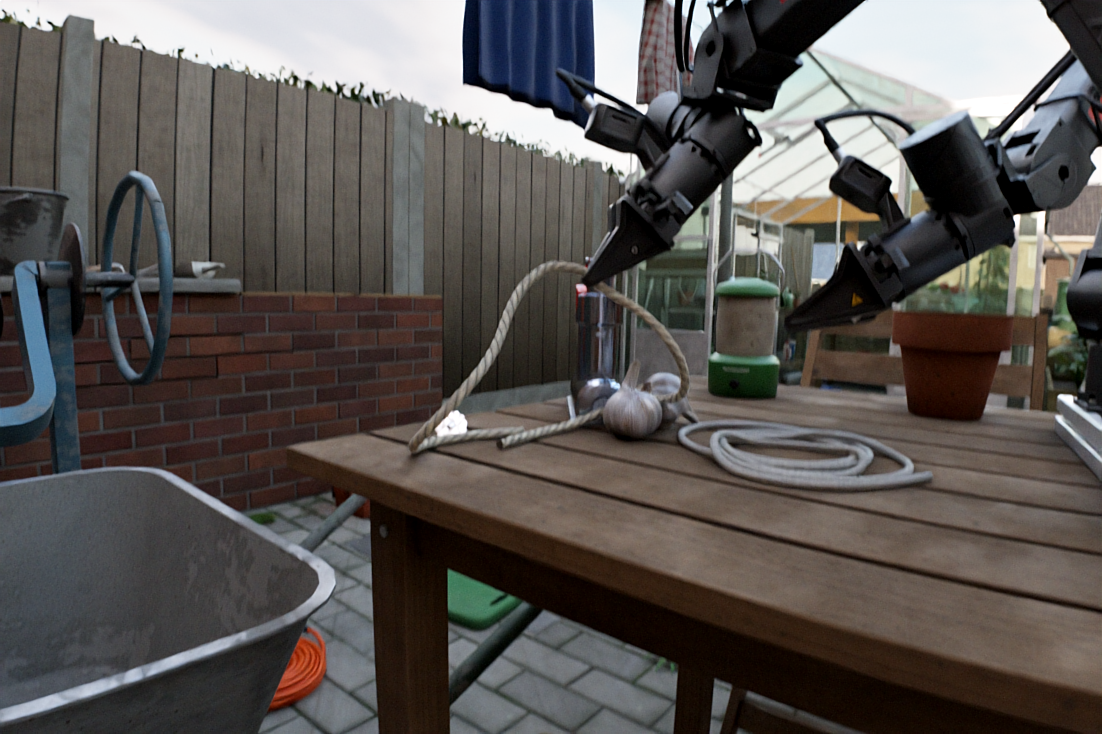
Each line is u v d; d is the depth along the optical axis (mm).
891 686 300
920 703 291
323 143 2820
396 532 524
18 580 753
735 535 355
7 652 718
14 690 703
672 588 303
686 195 553
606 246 558
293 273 2767
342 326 2677
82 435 1927
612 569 325
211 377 2275
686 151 553
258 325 2387
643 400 577
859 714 310
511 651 1519
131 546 844
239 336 2332
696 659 369
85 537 830
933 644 236
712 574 303
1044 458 539
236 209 2537
